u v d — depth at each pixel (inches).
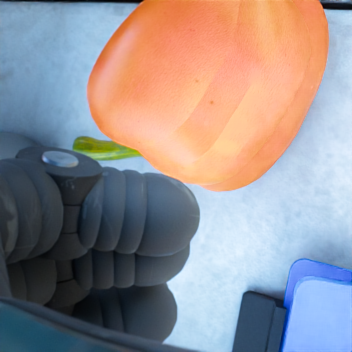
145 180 4.79
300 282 12.25
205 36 10.73
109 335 2.61
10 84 15.12
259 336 13.72
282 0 11.06
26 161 4.42
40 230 4.30
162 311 5.88
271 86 10.94
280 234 13.64
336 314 12.35
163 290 5.97
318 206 13.41
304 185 13.46
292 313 12.27
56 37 14.74
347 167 13.22
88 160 4.77
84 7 14.52
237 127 11.08
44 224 4.31
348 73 13.12
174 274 5.56
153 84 10.92
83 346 2.50
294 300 12.25
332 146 13.28
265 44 10.78
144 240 4.73
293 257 13.60
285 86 11.09
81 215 4.56
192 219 4.85
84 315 5.68
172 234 4.77
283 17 10.99
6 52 15.11
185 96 10.96
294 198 13.53
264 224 13.72
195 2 10.78
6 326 2.51
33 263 4.95
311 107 13.34
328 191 13.35
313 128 13.35
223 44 10.78
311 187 13.43
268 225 13.70
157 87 10.92
